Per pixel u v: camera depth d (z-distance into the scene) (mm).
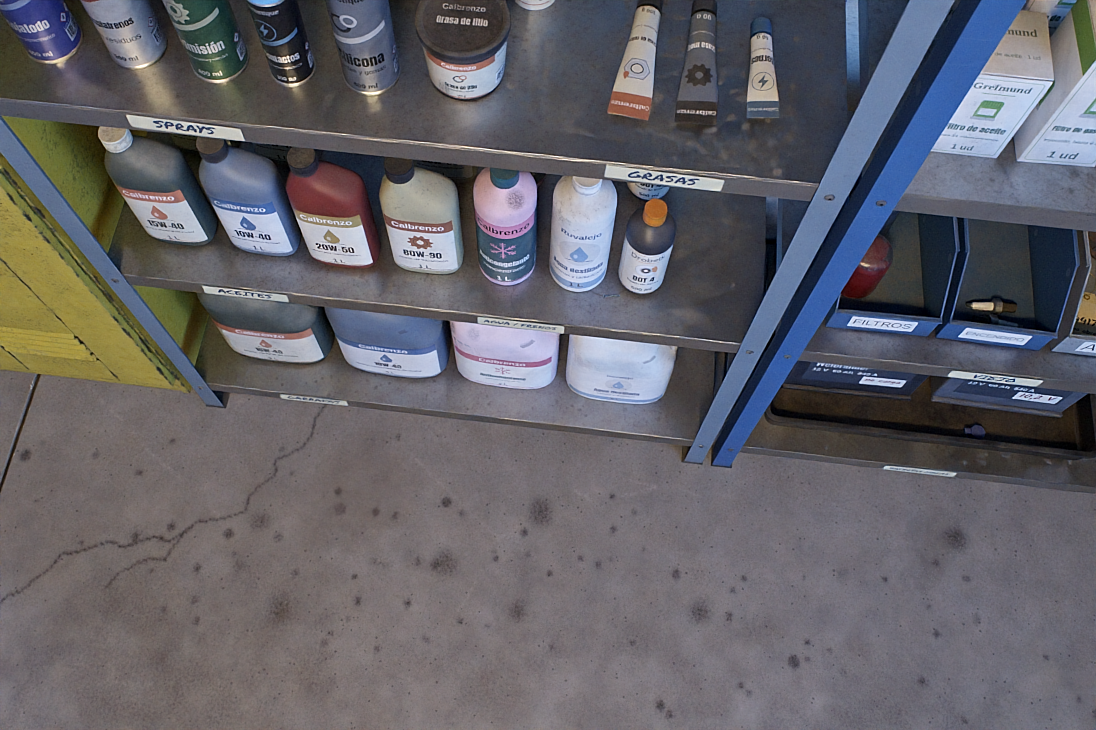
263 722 1733
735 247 1491
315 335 1783
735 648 1788
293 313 1716
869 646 1791
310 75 1101
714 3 1117
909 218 1508
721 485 1910
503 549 1858
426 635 1794
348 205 1312
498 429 1953
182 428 1951
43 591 1822
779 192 1074
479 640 1791
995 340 1412
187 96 1093
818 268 1238
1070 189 1051
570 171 1086
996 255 1483
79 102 1089
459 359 1794
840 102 1095
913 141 965
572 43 1126
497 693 1755
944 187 1051
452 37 1026
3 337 1763
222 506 1888
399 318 1671
